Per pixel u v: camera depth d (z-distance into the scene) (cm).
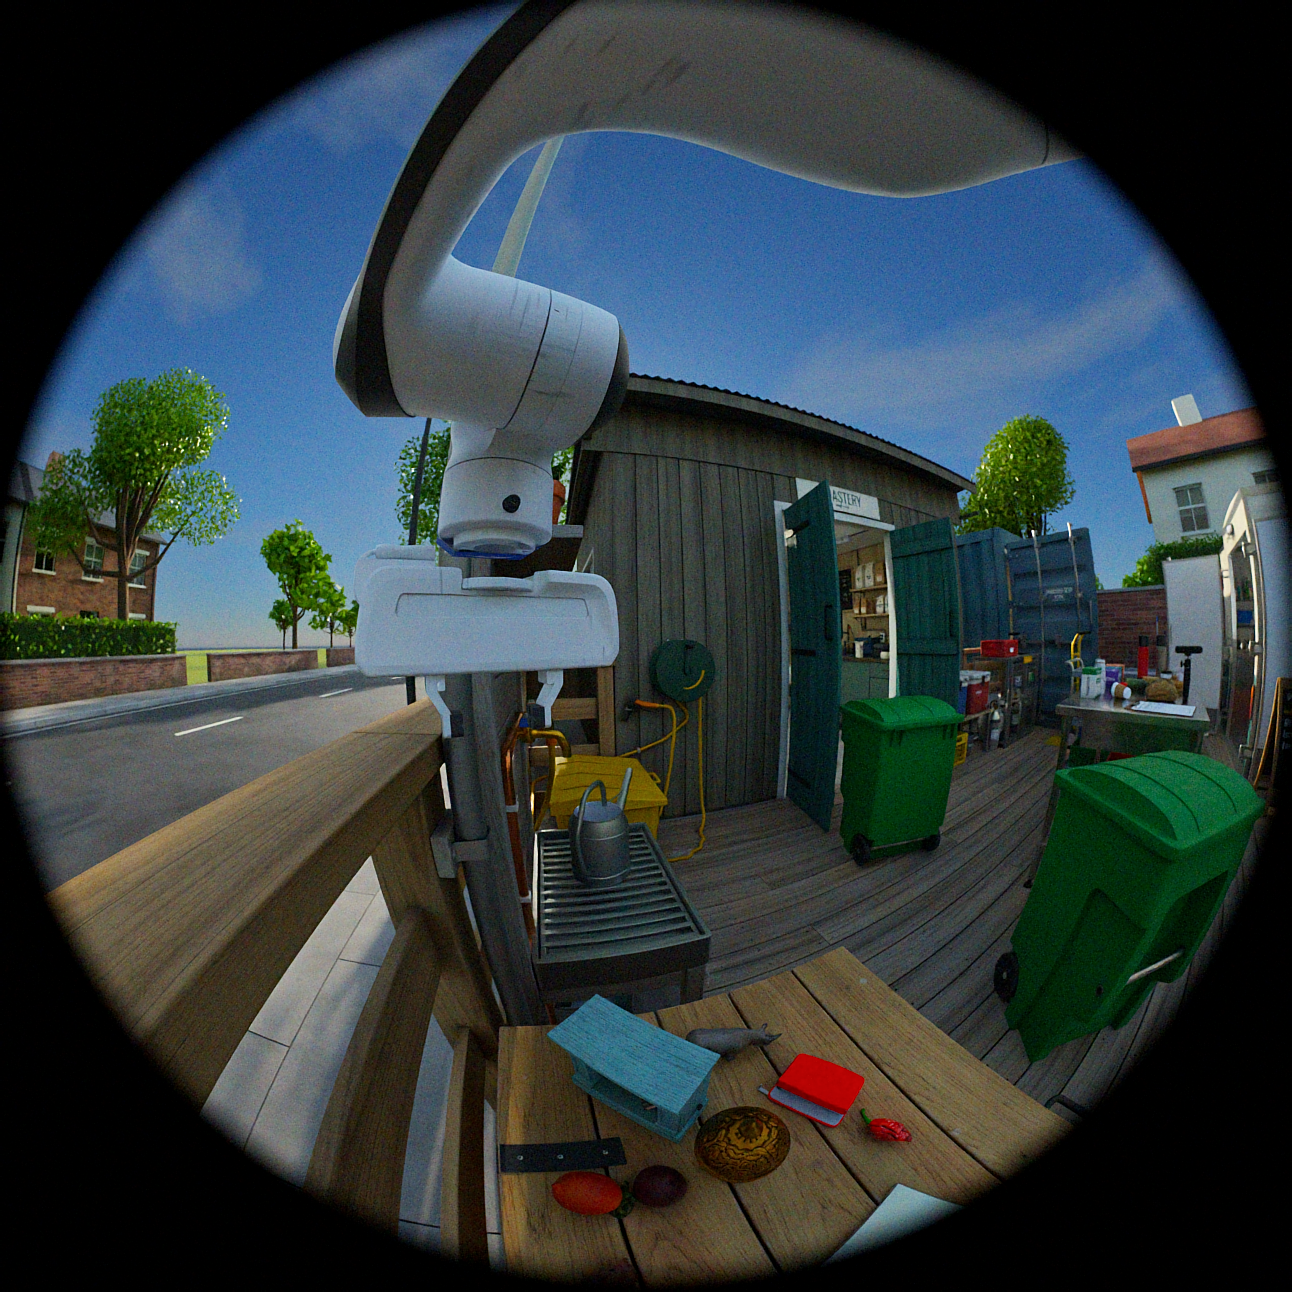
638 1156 14.3
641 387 191.3
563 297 15.3
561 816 138.0
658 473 221.3
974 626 381.8
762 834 193.7
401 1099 12.0
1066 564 244.1
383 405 14.5
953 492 303.0
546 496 25.6
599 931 68.9
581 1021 26.3
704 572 228.7
